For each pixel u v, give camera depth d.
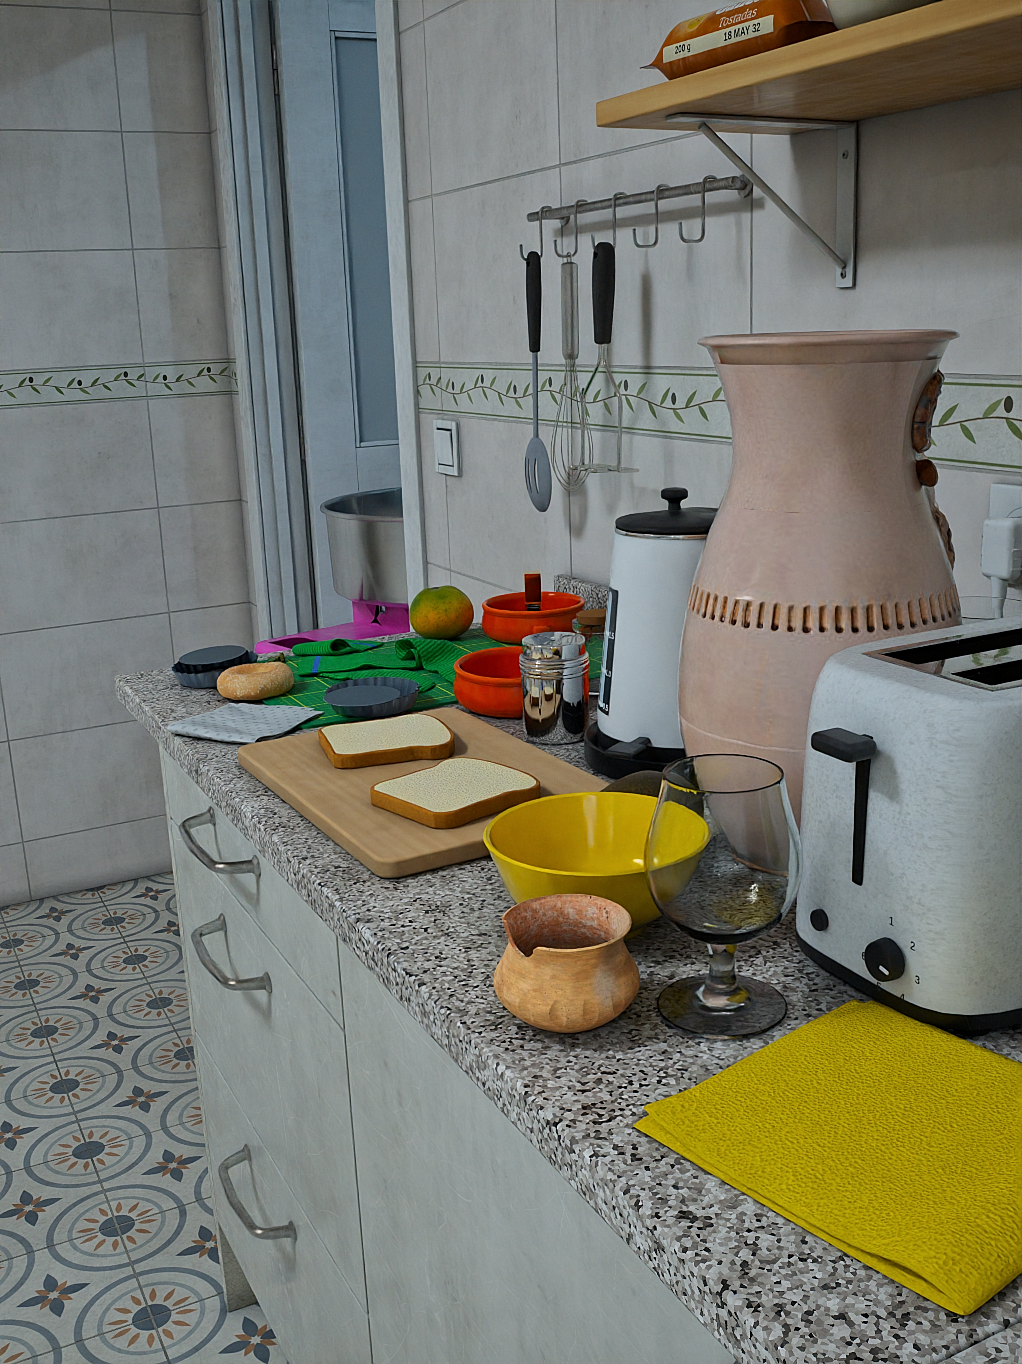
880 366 0.840
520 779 1.097
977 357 1.151
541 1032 0.762
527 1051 0.743
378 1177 1.096
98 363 3.013
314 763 1.198
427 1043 0.941
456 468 2.104
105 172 2.931
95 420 3.036
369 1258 1.158
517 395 1.905
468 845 1.005
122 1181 2.120
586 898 0.795
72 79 2.859
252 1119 1.487
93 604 3.123
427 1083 0.954
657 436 1.610
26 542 3.024
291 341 3.037
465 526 2.126
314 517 3.104
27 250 2.893
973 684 0.725
